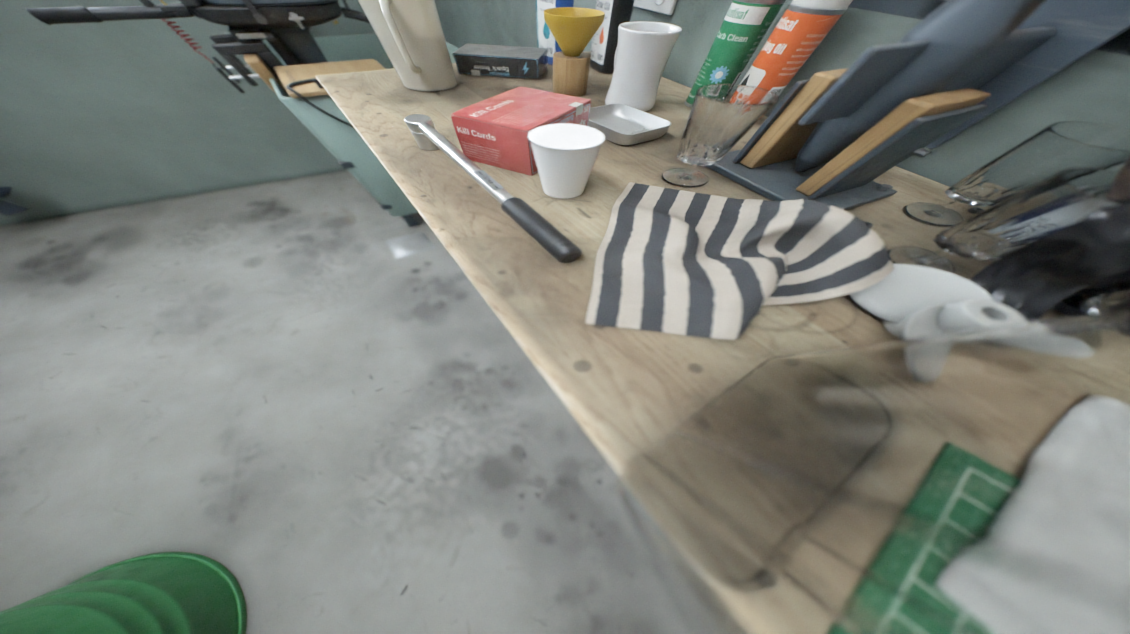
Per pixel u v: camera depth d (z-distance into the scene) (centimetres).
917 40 21.4
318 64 92.6
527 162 33.7
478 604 69.7
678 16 50.8
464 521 79.0
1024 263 21.3
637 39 37.5
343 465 86.1
